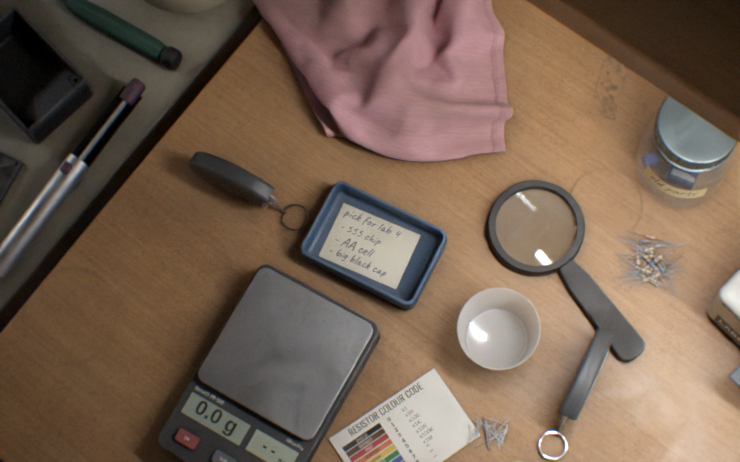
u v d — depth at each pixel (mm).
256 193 969
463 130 1004
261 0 1047
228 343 944
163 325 977
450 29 1015
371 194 1000
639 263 967
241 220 998
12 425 960
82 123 1051
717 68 585
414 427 944
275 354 940
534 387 950
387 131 993
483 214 991
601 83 1018
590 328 961
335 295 977
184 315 978
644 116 1008
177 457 938
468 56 1020
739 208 982
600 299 957
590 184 994
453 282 976
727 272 968
